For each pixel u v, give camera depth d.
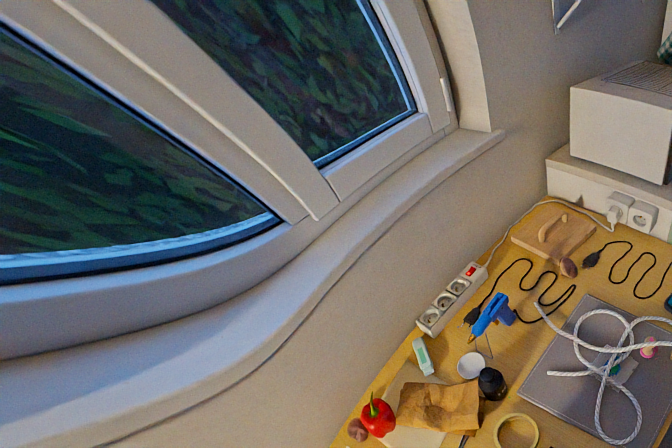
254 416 0.490
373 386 0.756
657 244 0.992
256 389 0.475
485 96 0.629
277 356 0.486
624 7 0.826
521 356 0.812
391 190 0.619
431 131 0.653
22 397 0.393
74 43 0.366
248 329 0.450
